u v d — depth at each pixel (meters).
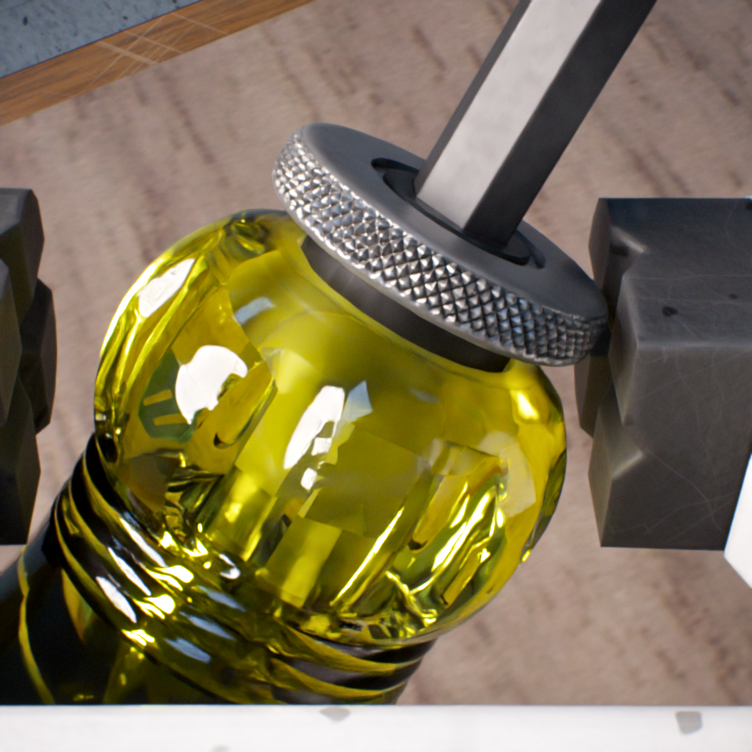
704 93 0.526
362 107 0.517
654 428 0.096
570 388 0.466
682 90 0.526
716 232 0.099
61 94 0.516
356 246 0.088
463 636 0.425
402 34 0.534
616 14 0.090
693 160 0.511
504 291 0.088
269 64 0.525
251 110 0.514
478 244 0.093
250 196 0.497
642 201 0.101
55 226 0.488
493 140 0.093
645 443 0.096
